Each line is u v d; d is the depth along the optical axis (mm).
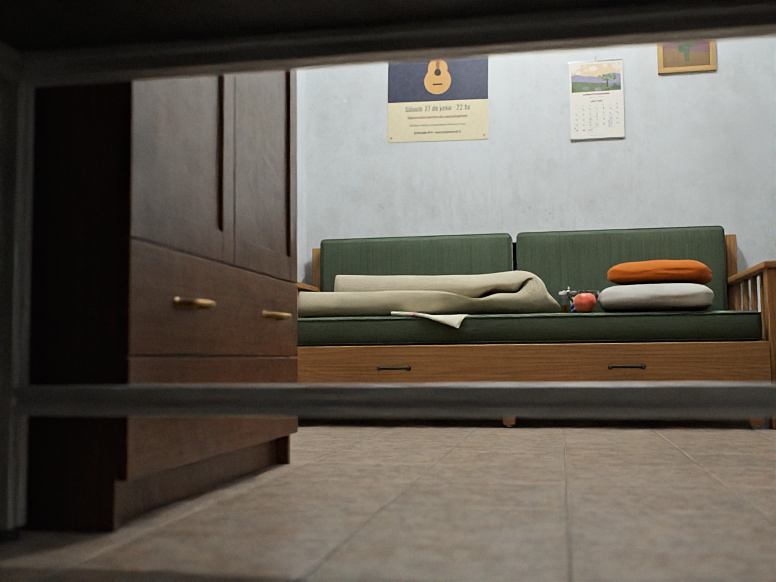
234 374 1804
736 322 3166
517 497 1652
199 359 1631
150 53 1291
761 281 3299
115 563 1143
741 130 4000
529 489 1751
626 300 3255
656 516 1444
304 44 1256
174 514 1503
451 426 3379
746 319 3161
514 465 2142
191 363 1595
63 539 1300
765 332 3279
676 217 4026
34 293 1401
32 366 1392
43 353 1390
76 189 1400
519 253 3978
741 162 3990
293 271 2224
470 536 1296
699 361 3154
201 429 1632
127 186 1387
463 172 4226
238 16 1197
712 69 4028
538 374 3257
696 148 4032
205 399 1243
